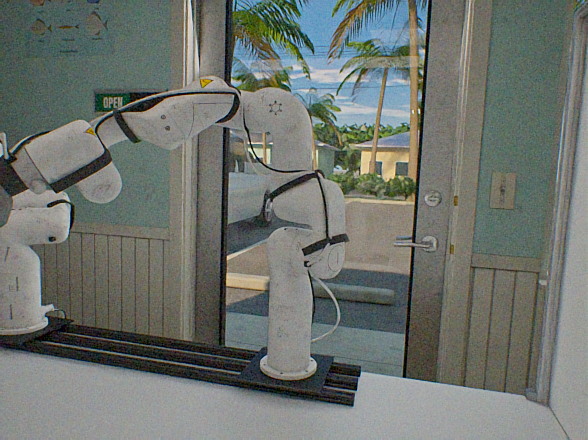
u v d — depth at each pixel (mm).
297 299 929
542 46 1331
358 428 811
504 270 1420
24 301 1126
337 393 895
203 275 1782
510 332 1435
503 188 1379
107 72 1719
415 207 1549
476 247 1435
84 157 733
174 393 909
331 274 885
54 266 1874
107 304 1824
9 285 1108
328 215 847
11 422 787
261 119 852
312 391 888
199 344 1112
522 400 935
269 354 966
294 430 797
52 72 1783
